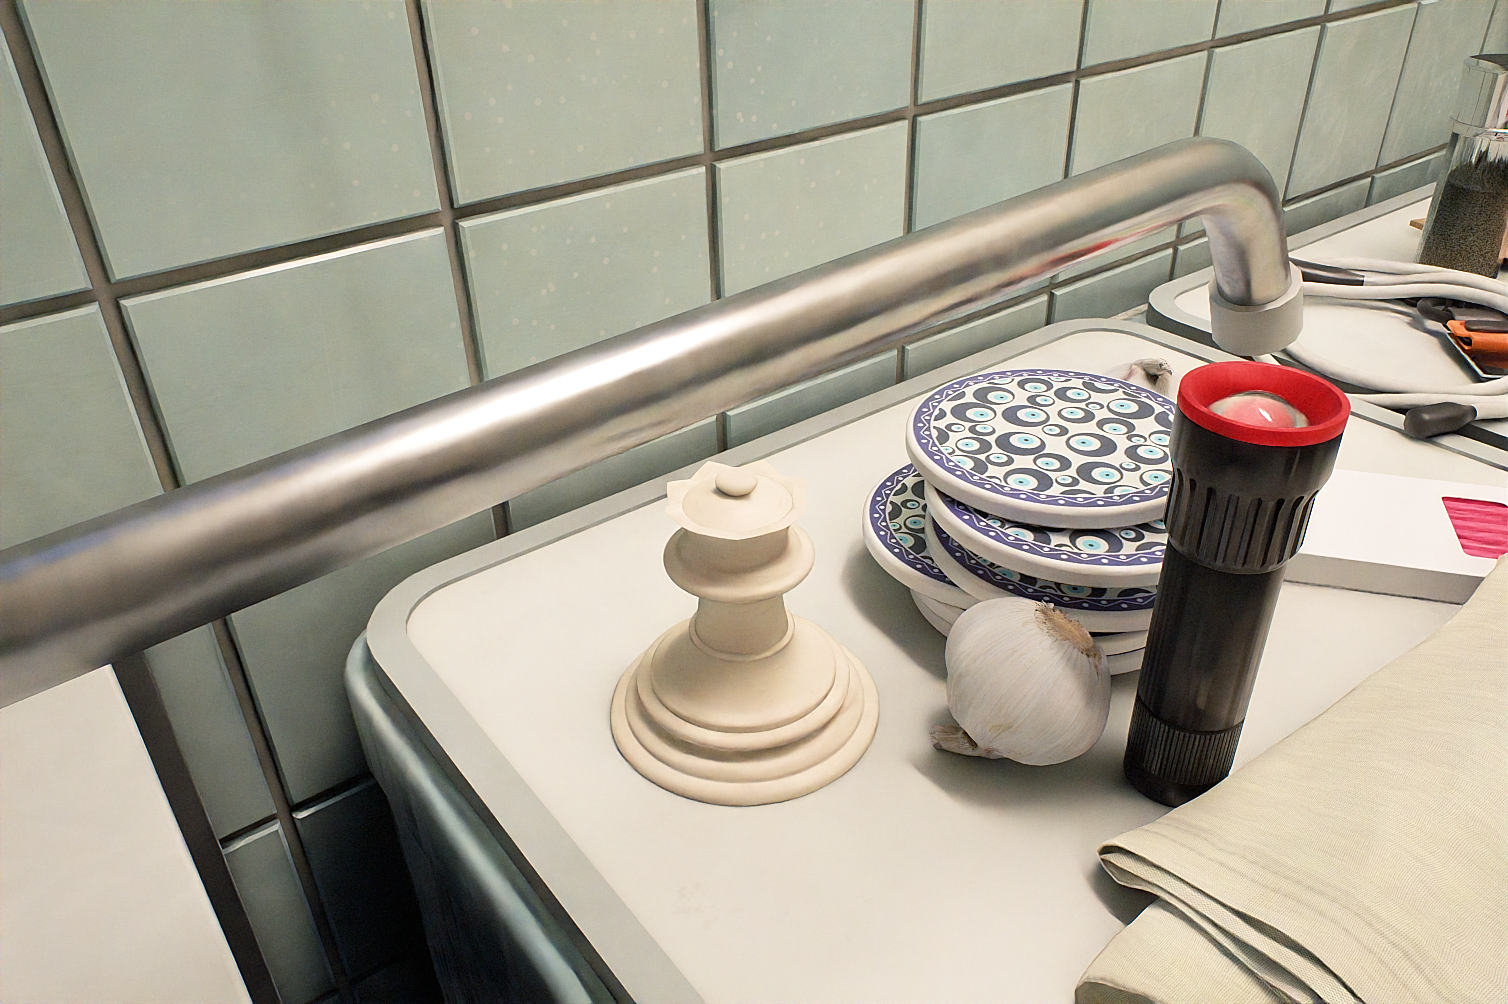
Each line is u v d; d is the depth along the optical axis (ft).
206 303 1.144
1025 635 1.011
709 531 0.988
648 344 0.601
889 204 1.656
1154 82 1.906
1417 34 2.360
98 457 1.143
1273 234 0.906
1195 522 0.890
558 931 0.990
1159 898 0.912
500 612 1.320
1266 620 0.932
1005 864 0.990
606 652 1.253
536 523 1.509
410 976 1.720
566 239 1.358
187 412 1.177
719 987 0.896
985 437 1.225
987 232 0.717
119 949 0.753
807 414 1.734
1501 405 1.612
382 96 1.164
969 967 0.904
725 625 1.068
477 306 1.324
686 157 1.427
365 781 1.522
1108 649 1.156
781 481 1.067
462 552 1.457
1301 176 2.318
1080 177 0.779
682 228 1.452
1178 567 0.930
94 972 0.739
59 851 0.826
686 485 1.062
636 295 1.452
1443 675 1.064
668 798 1.067
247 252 1.149
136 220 1.075
